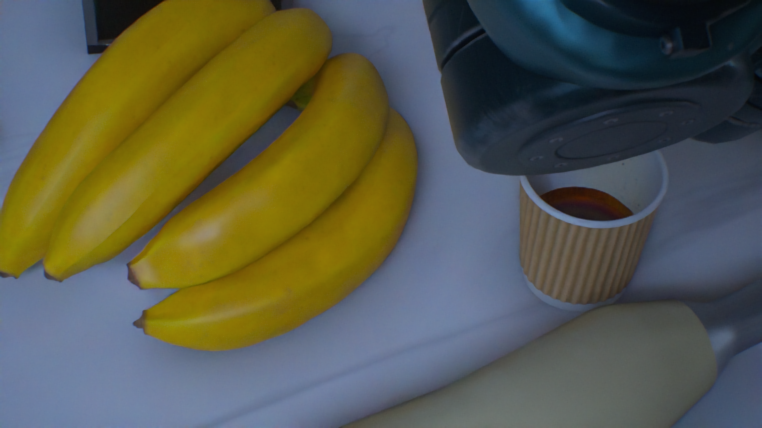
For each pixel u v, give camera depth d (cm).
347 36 85.3
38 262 75.0
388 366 71.8
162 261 69.1
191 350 72.0
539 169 47.6
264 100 70.6
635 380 65.4
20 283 74.2
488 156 45.0
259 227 69.1
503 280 75.1
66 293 73.9
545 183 74.5
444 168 79.5
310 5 86.8
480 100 43.3
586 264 71.1
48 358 71.5
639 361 65.6
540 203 69.4
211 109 69.3
